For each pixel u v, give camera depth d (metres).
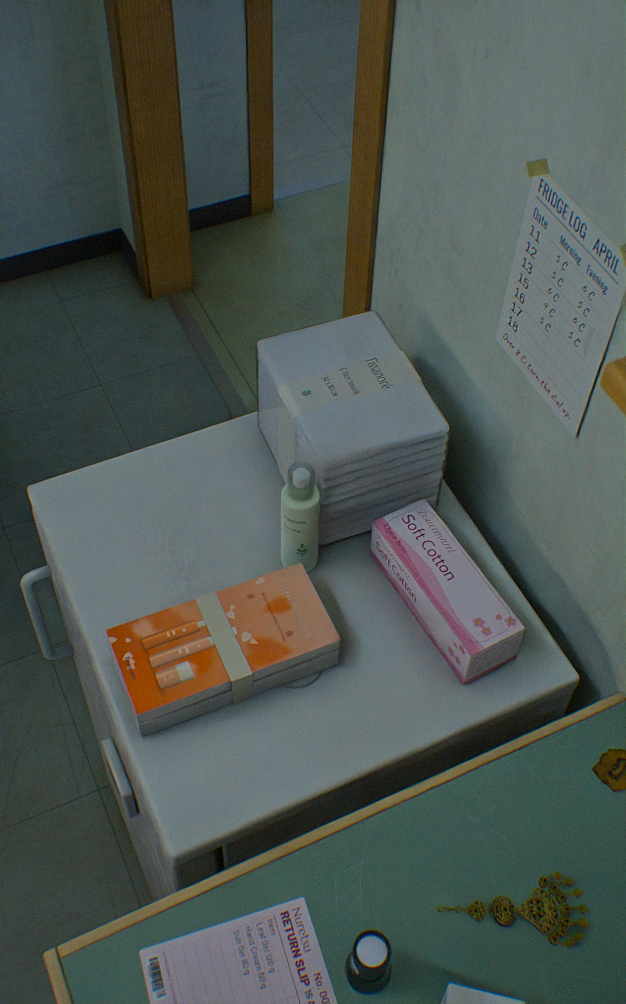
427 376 1.324
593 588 1.116
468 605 1.093
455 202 1.124
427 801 1.025
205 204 2.770
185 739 1.057
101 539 1.203
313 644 1.075
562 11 0.867
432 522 1.157
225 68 2.516
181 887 1.051
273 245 2.782
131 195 2.441
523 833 1.008
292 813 1.032
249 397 2.447
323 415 1.135
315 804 1.048
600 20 0.829
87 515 1.223
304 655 1.073
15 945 1.701
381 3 1.110
